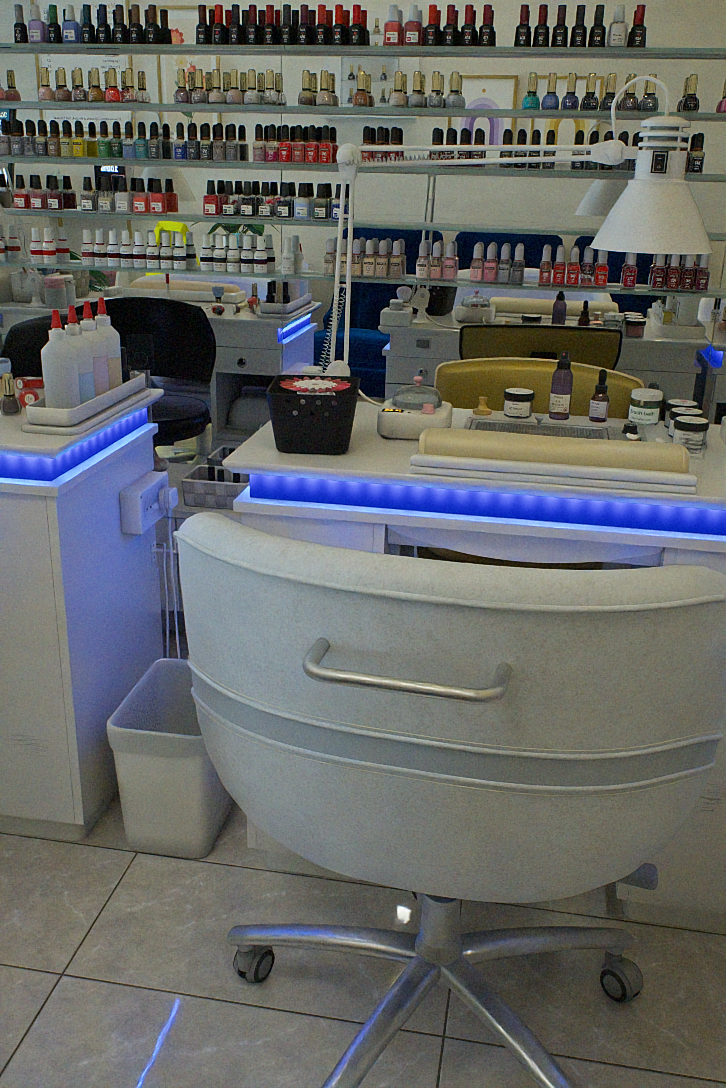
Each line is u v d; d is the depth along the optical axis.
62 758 1.784
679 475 1.406
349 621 0.916
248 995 1.540
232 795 1.157
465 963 1.400
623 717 0.940
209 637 1.049
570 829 0.995
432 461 1.460
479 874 1.037
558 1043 1.469
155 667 1.978
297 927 1.497
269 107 2.165
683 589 0.906
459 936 1.416
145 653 2.059
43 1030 1.468
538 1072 1.268
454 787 0.976
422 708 0.938
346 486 1.526
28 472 1.615
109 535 1.830
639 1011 1.530
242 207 2.274
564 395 1.795
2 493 1.623
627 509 1.461
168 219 2.286
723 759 1.557
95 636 1.806
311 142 2.207
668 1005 1.542
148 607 2.054
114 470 1.827
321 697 0.971
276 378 1.628
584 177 2.158
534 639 0.886
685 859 1.629
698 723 1.005
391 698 0.942
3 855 1.835
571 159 1.545
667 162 1.467
